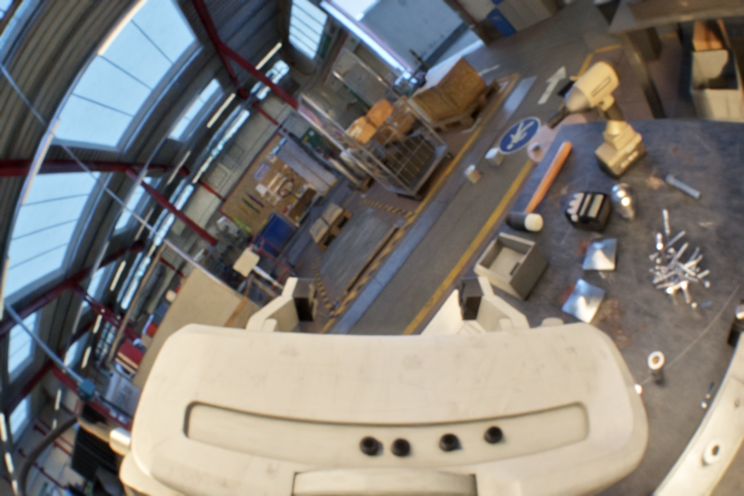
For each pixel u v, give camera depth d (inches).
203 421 3.41
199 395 3.67
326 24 369.93
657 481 6.90
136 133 290.85
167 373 3.92
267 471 2.83
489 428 3.16
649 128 19.61
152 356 111.88
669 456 7.26
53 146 157.73
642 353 12.55
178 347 4.38
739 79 16.48
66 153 182.48
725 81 22.53
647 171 18.34
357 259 142.11
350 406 3.62
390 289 106.63
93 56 102.27
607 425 2.70
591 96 17.96
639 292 14.87
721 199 10.84
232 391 3.78
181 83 321.67
